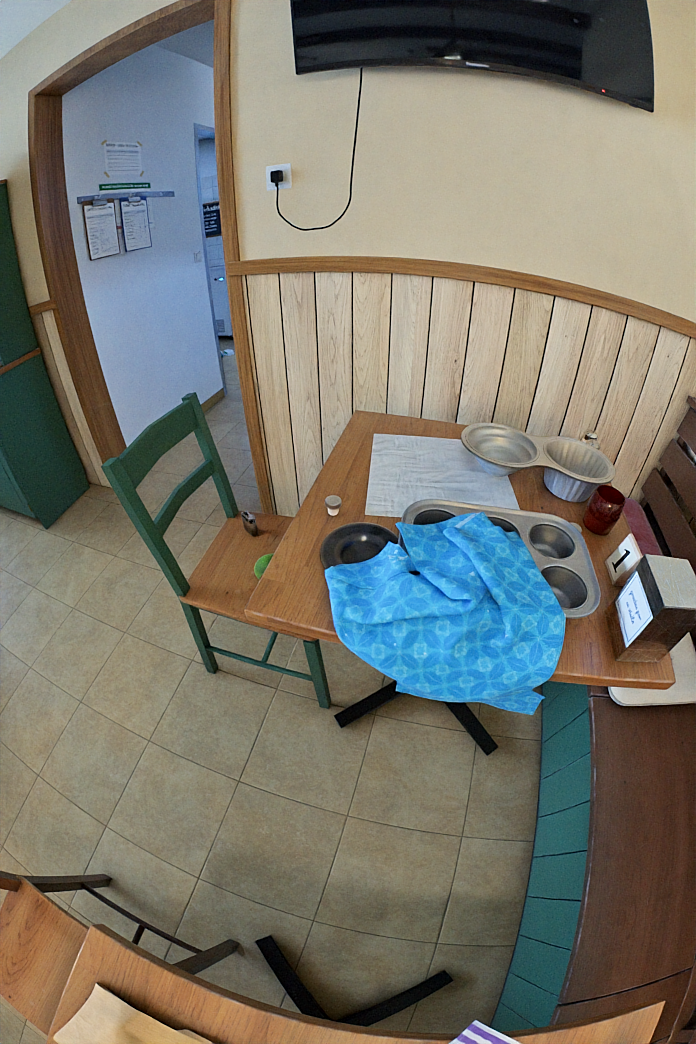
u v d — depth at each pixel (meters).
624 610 0.473
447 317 1.051
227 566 1.003
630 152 0.534
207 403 2.777
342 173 0.834
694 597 0.373
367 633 0.523
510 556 0.555
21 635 1.265
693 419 0.897
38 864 0.604
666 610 0.376
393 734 1.067
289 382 1.343
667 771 0.519
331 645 1.320
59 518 1.860
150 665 1.232
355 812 0.883
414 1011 0.390
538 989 0.291
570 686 0.874
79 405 1.703
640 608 0.431
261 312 1.190
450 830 0.824
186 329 2.329
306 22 0.436
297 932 0.603
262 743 1.044
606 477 0.678
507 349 1.057
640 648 0.433
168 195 1.708
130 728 1.041
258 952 0.545
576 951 0.283
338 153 0.793
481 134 0.661
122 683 1.166
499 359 1.085
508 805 0.859
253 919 0.625
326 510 0.736
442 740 1.042
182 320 2.261
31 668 1.156
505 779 0.923
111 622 1.363
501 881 0.682
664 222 0.627
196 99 1.470
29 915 0.278
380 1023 0.364
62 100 0.729
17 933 0.230
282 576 0.613
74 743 0.965
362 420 1.017
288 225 0.974
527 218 0.787
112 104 0.988
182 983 0.166
